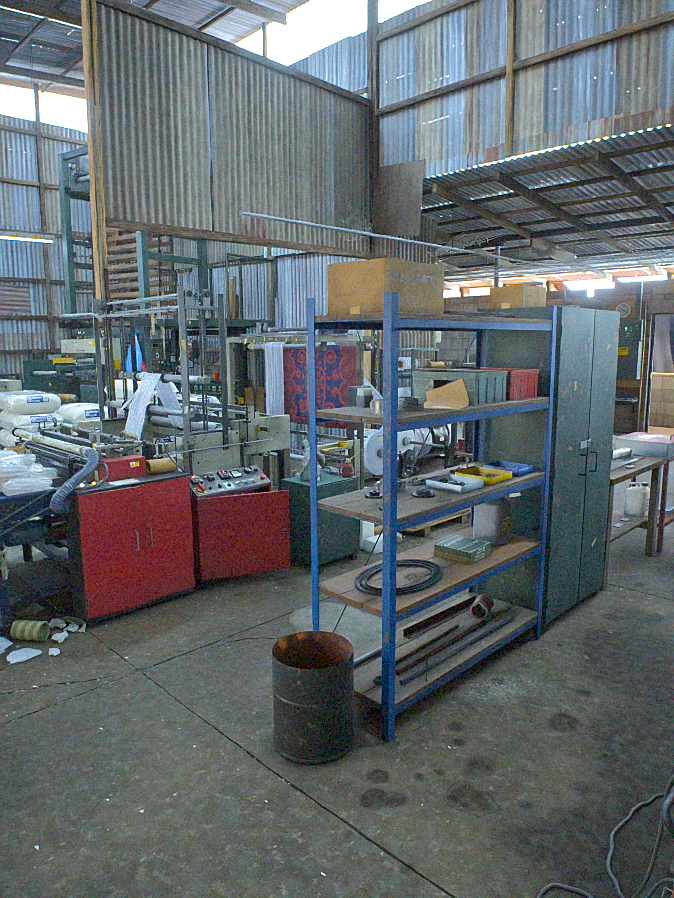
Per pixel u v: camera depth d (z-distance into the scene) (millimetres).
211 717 2660
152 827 2032
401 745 2463
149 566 3722
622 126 5276
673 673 2958
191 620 3611
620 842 1941
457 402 2757
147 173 5214
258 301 9132
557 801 2134
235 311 9345
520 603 3465
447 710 2699
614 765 2313
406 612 2471
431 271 2436
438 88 6462
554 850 1919
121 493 3520
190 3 7669
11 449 4109
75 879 1817
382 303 2276
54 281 10355
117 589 3575
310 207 6638
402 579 2748
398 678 2685
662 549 4751
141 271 7116
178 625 3547
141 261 7093
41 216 10079
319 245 6762
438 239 9457
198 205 5629
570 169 6253
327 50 7559
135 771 2310
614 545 4865
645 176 6245
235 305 9322
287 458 4699
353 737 2476
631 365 10302
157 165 5269
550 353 3101
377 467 5905
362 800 2159
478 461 3476
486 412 2711
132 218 5170
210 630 3484
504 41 5940
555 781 2236
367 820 2065
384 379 2257
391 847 1947
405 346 8084
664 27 4937
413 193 6880
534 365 3229
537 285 3508
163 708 2725
